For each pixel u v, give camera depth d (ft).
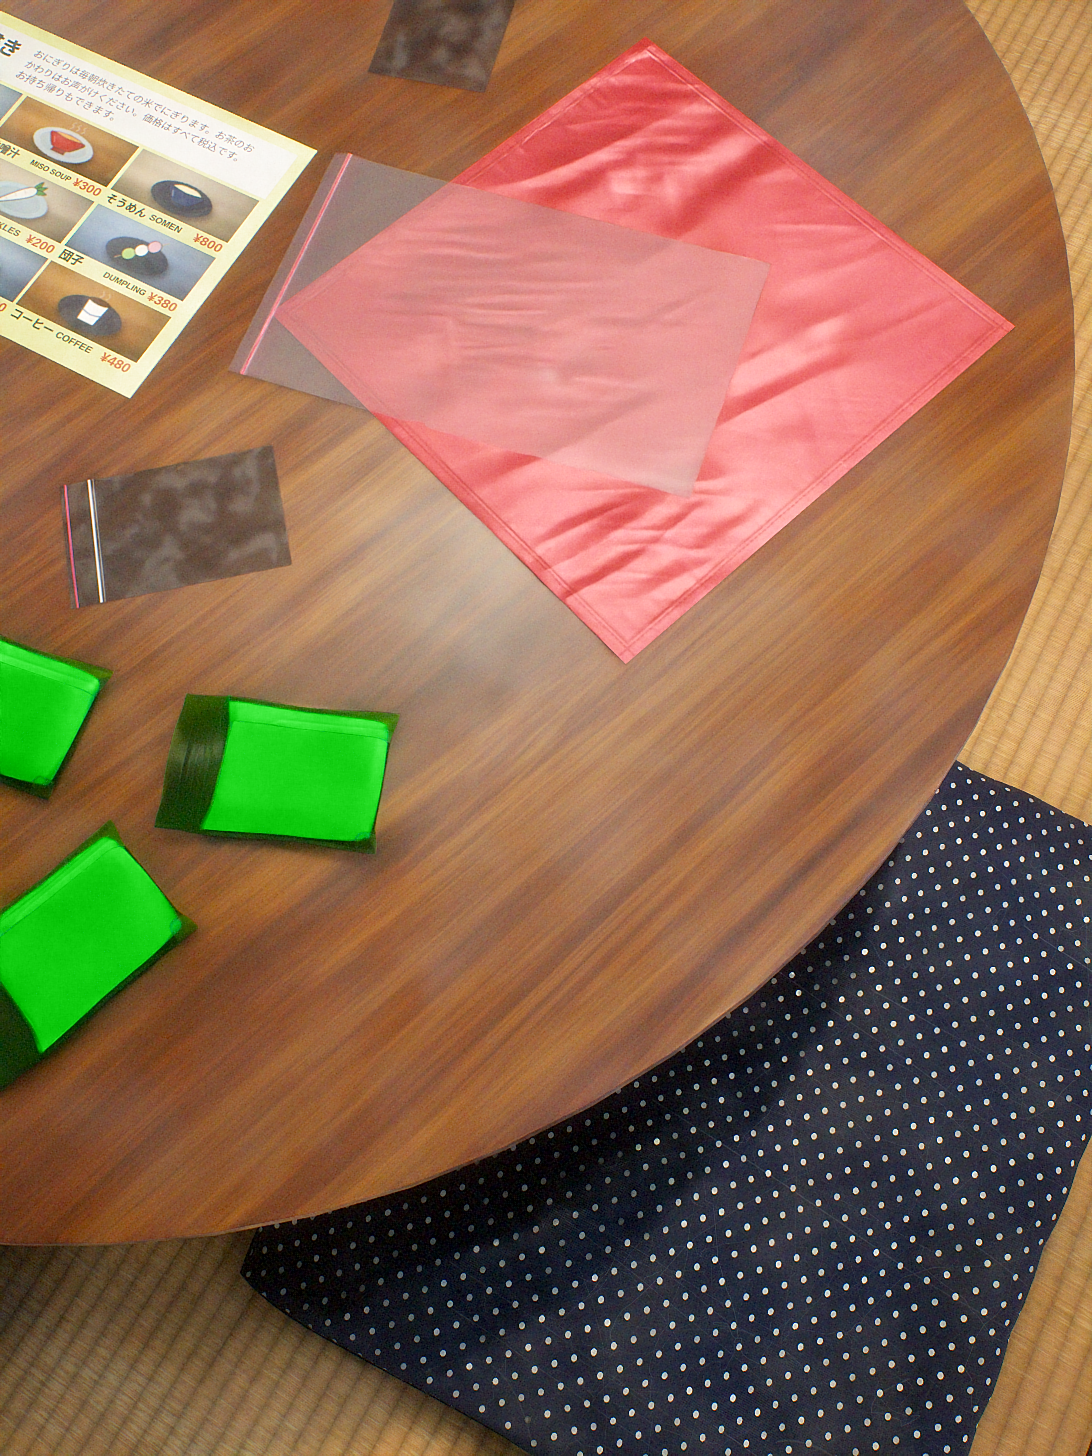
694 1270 2.220
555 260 2.031
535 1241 2.224
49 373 1.992
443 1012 1.622
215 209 2.093
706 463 1.890
